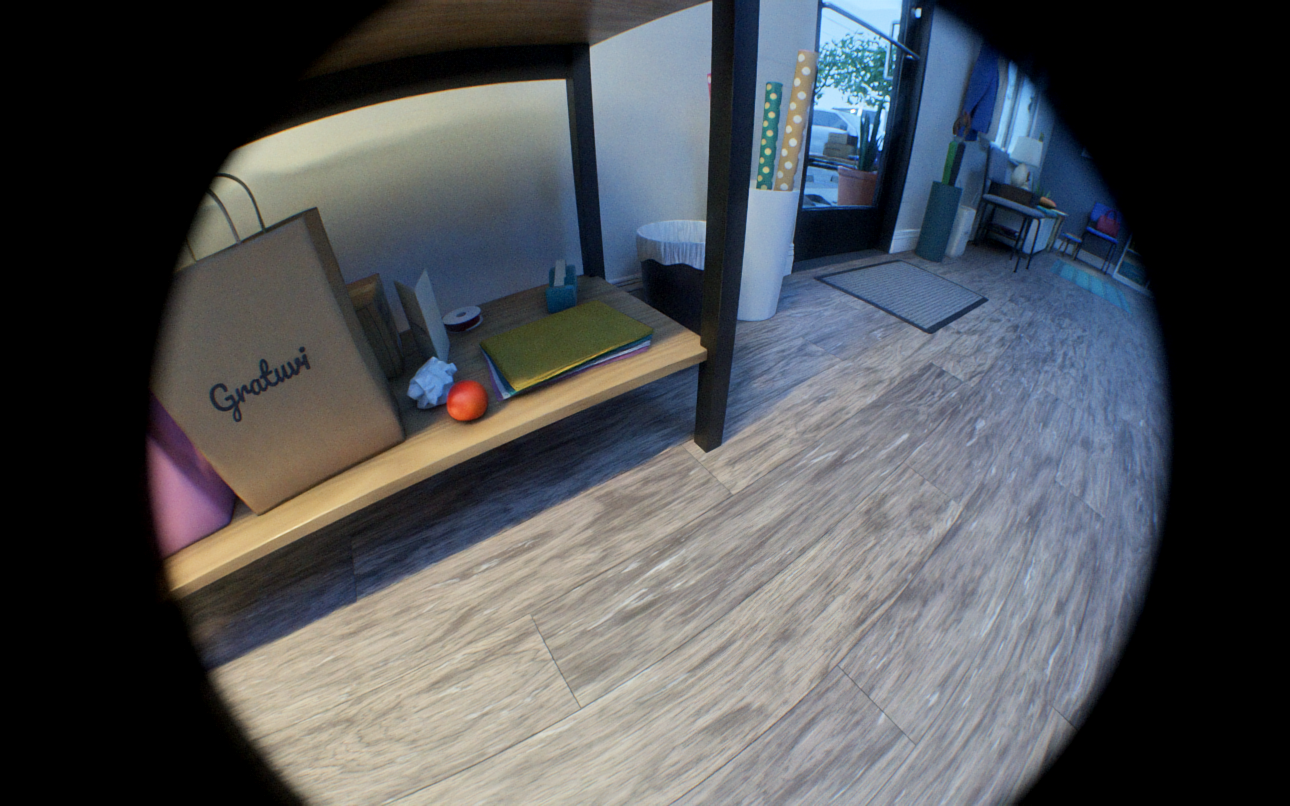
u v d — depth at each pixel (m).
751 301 1.107
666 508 0.648
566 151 0.779
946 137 1.589
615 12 0.375
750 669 0.449
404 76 0.419
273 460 0.341
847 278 1.487
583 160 0.682
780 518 0.627
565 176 0.818
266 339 0.282
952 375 0.956
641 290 1.134
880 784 0.321
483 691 0.421
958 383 0.926
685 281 0.863
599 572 0.560
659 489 0.679
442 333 0.604
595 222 0.784
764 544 0.591
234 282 0.235
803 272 1.524
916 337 1.118
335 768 0.311
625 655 0.467
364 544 0.577
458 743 0.367
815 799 0.321
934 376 0.948
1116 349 1.220
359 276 0.674
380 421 0.419
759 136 1.029
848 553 0.570
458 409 0.454
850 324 1.163
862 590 0.521
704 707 0.415
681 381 0.919
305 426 0.353
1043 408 0.847
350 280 0.666
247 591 0.474
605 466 0.720
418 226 0.695
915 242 1.988
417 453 0.440
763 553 0.579
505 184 0.752
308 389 0.338
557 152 0.770
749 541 0.596
